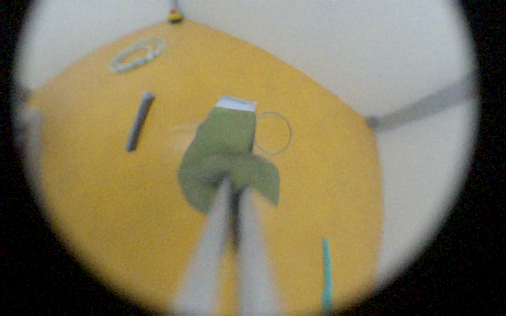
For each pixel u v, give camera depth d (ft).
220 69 0.974
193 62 0.972
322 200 0.452
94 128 0.400
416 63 0.355
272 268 0.215
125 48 0.951
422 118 0.395
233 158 0.177
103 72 0.671
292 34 1.003
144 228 0.233
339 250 0.242
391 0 0.293
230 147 0.242
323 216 0.389
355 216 0.367
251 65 1.098
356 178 0.544
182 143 0.545
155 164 0.436
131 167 0.381
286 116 0.798
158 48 0.985
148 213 0.283
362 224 0.322
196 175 0.184
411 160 0.367
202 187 0.190
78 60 0.658
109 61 0.772
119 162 0.368
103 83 0.607
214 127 0.268
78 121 0.366
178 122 0.613
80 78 0.546
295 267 0.213
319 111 0.900
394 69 0.520
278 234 0.332
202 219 0.339
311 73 1.179
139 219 0.250
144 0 1.085
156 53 0.925
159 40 1.123
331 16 0.658
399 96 0.576
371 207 0.389
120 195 0.278
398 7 0.284
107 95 0.562
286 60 1.281
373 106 0.844
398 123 0.617
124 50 0.880
